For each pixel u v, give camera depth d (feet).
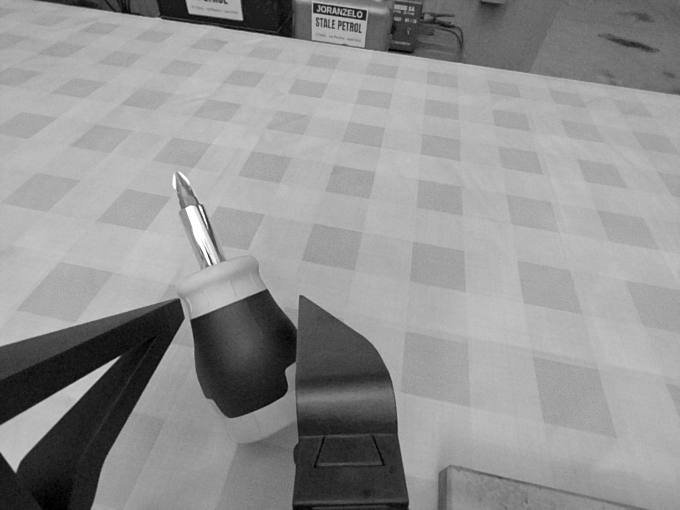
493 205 0.904
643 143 1.147
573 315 0.707
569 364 0.639
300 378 0.236
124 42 1.373
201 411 0.549
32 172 0.869
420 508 0.488
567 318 0.701
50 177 0.862
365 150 1.020
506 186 0.957
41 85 1.130
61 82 1.150
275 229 0.802
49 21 1.453
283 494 0.488
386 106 1.190
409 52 4.027
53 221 0.774
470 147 1.066
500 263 0.781
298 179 0.918
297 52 1.419
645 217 0.913
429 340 0.651
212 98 1.149
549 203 0.923
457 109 1.209
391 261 0.764
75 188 0.843
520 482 0.474
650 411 0.595
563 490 0.474
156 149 0.959
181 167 0.918
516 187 0.957
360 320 0.668
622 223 0.892
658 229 0.887
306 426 0.222
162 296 0.673
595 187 0.980
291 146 1.009
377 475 0.202
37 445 0.324
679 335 0.693
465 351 0.642
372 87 1.271
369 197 0.892
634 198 0.960
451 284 0.736
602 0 11.133
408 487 0.503
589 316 0.708
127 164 0.912
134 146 0.961
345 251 0.774
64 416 0.345
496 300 0.718
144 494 0.478
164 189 0.861
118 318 0.378
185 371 0.586
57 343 0.307
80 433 0.332
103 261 0.715
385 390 0.227
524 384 0.610
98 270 0.701
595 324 0.697
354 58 1.419
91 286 0.677
